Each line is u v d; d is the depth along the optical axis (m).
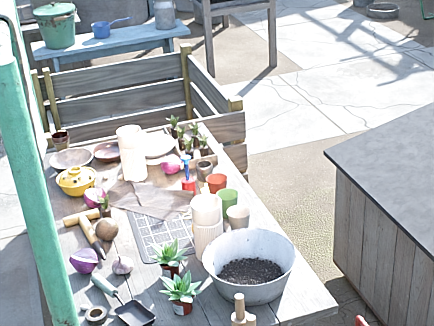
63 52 4.278
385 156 2.380
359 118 4.072
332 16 5.993
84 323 1.559
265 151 3.778
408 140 2.420
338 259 2.703
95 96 3.215
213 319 1.540
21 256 3.039
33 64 4.879
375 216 2.291
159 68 3.249
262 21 6.001
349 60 4.969
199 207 1.715
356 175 2.338
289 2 6.505
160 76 3.272
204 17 4.599
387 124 2.547
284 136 3.927
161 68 3.252
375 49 5.145
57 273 1.108
